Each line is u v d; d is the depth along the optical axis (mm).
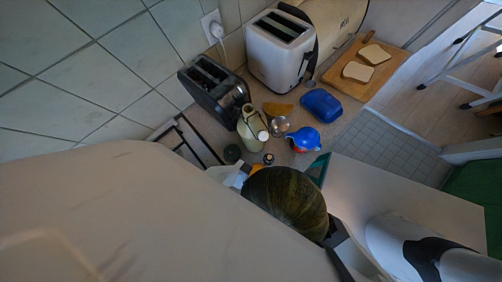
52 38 229
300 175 84
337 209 375
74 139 353
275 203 74
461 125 1209
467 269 189
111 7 249
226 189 53
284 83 450
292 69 398
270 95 524
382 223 330
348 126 1340
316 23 419
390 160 1179
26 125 277
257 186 84
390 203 364
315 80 475
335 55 557
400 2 465
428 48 1560
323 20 427
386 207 362
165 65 384
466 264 193
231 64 559
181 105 524
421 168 1126
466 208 340
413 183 374
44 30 219
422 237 259
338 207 376
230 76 349
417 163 1143
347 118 449
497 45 918
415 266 240
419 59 1521
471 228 325
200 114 534
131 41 300
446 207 346
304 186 77
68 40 242
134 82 359
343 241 78
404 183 377
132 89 367
